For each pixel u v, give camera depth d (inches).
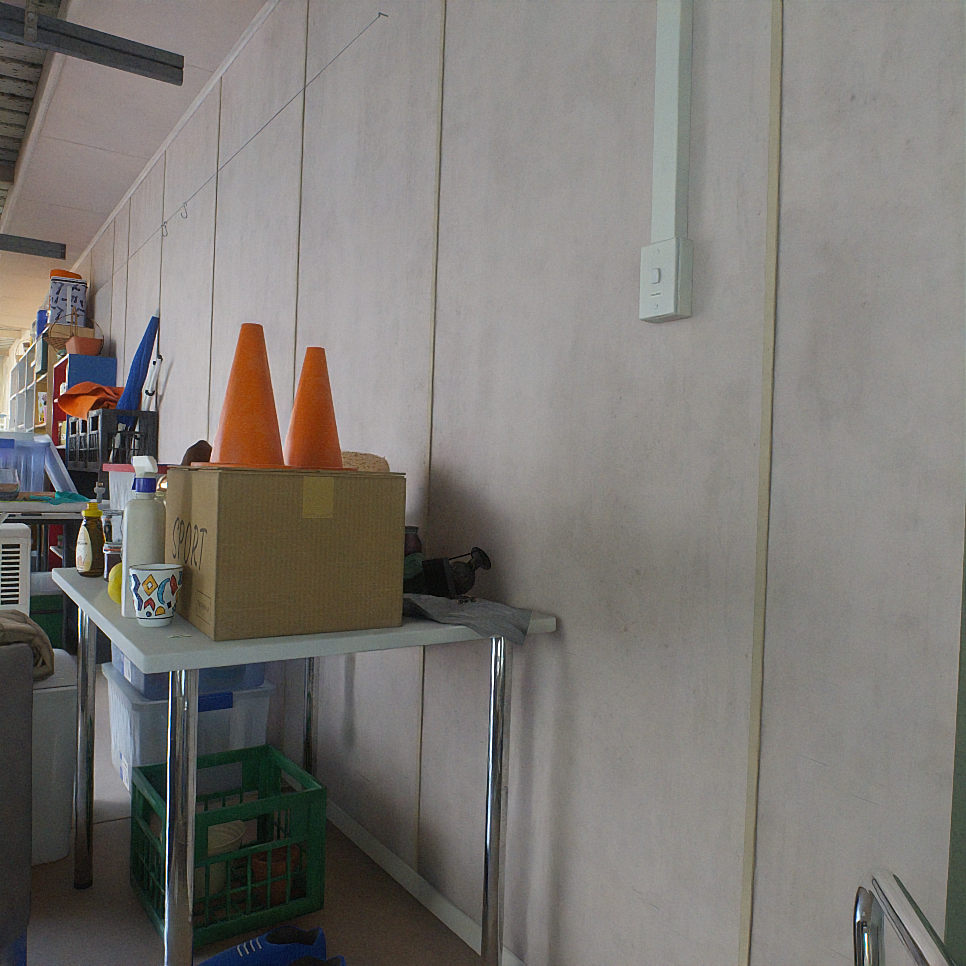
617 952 51.98
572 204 57.52
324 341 93.39
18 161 180.51
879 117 38.67
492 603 61.91
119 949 63.29
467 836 66.67
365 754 82.37
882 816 37.76
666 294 47.89
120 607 54.53
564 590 57.29
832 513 40.37
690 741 47.52
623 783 51.98
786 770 42.13
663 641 49.48
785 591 42.50
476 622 52.76
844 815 39.36
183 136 151.22
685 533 48.25
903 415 37.47
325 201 94.24
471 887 66.02
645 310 49.28
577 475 56.43
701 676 46.98
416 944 65.79
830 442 40.55
